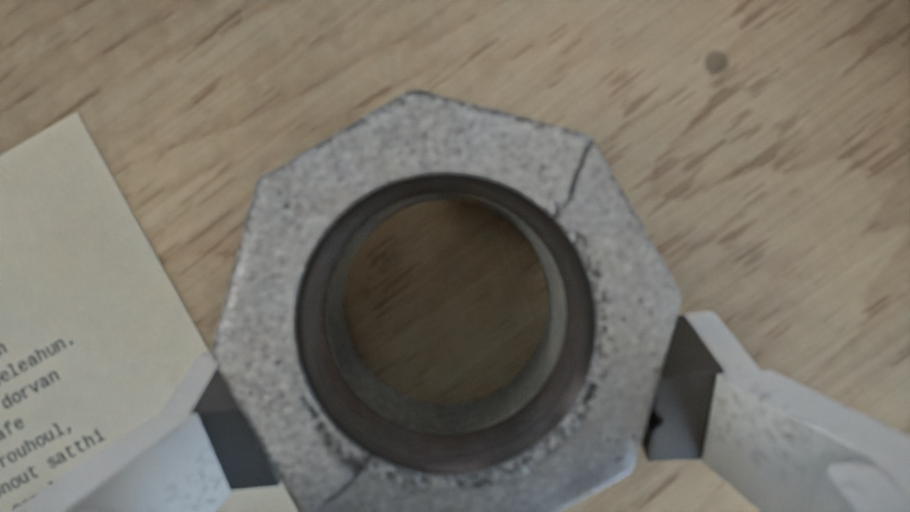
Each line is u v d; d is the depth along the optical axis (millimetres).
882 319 101
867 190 101
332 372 83
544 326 103
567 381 76
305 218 73
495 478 73
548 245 81
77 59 105
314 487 74
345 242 83
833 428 64
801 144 101
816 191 101
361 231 93
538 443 73
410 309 104
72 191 105
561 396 76
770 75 101
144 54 105
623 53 102
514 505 73
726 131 102
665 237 102
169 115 105
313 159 73
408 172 73
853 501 55
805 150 101
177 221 105
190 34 105
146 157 105
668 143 102
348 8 104
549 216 73
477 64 103
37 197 106
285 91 104
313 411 74
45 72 106
